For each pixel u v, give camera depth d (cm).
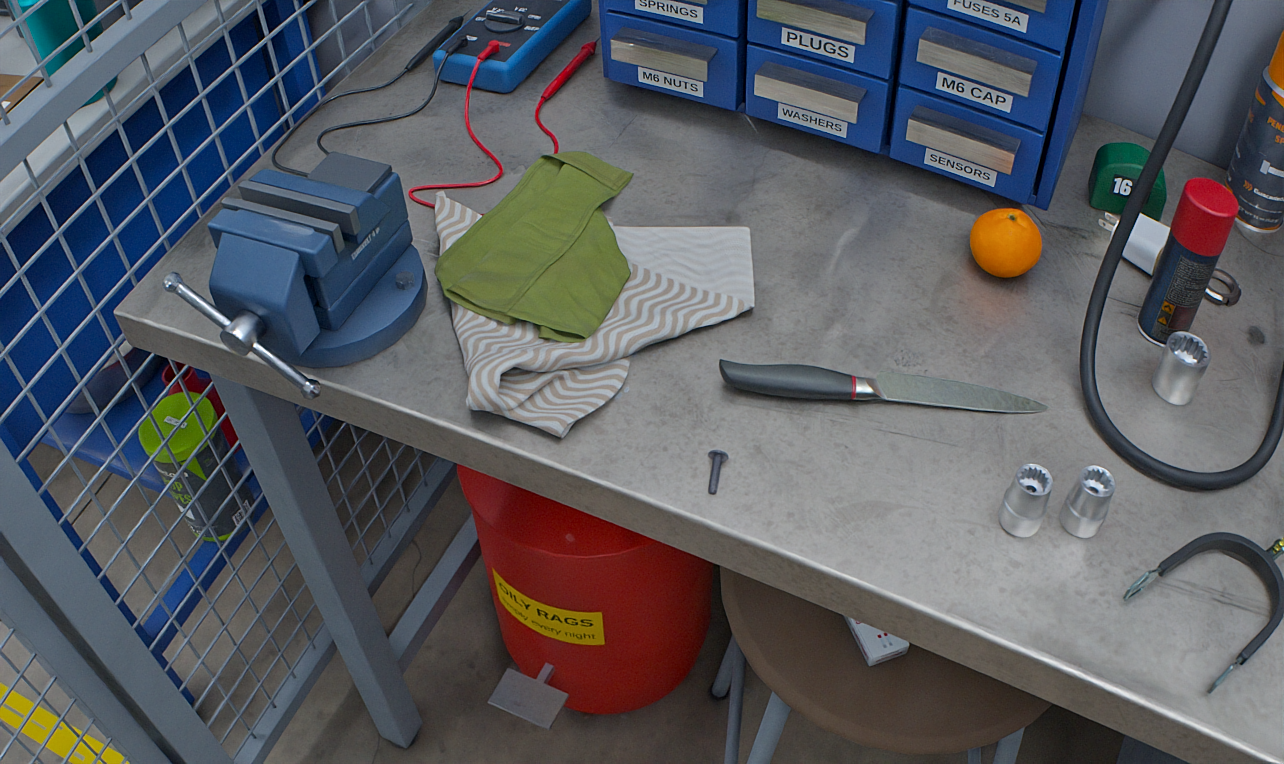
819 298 89.2
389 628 182.3
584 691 165.9
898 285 89.6
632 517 83.7
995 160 87.1
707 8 90.1
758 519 80.0
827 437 82.9
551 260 90.9
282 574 188.0
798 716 171.9
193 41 111.9
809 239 92.4
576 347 84.9
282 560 189.3
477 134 101.1
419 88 105.3
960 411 83.5
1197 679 72.7
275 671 180.0
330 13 135.2
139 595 188.0
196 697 178.7
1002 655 75.7
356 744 173.6
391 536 174.3
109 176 121.4
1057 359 85.6
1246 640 73.8
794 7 83.6
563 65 105.8
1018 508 76.1
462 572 165.9
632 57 95.5
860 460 81.8
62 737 176.7
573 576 139.9
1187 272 78.6
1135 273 89.9
